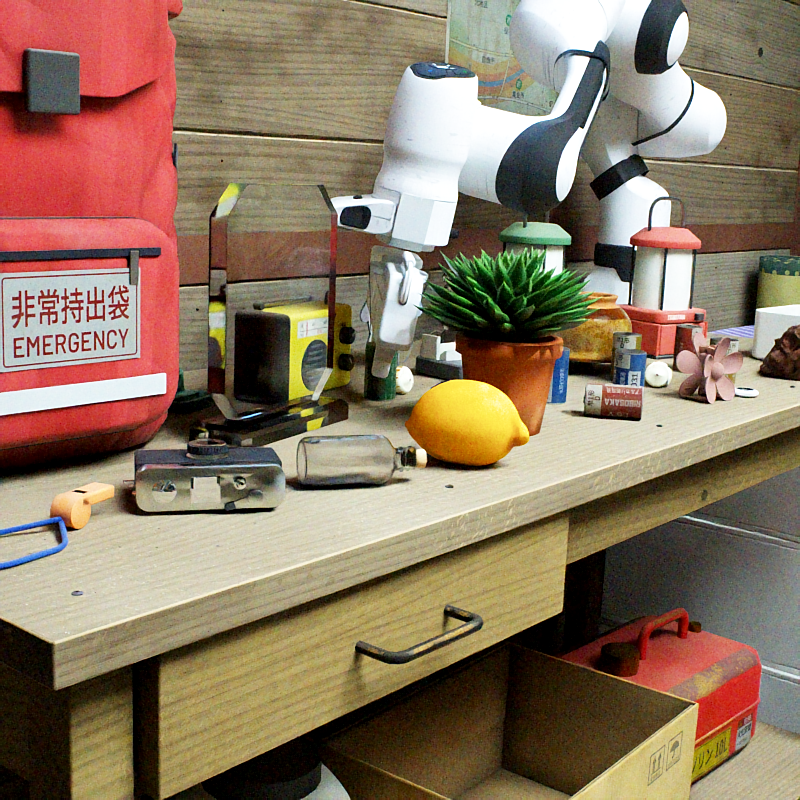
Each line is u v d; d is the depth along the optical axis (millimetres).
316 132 1527
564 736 1685
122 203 946
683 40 1512
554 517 1007
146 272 926
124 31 908
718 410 1309
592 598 2113
